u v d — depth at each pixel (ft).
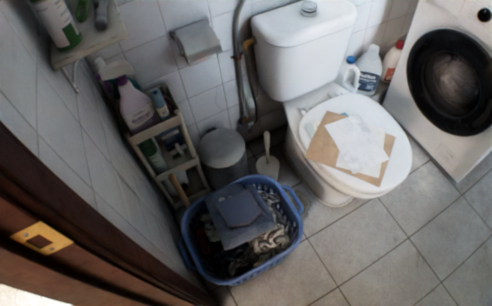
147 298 1.812
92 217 1.163
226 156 4.090
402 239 4.143
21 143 0.839
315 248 4.195
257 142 5.282
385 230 4.248
